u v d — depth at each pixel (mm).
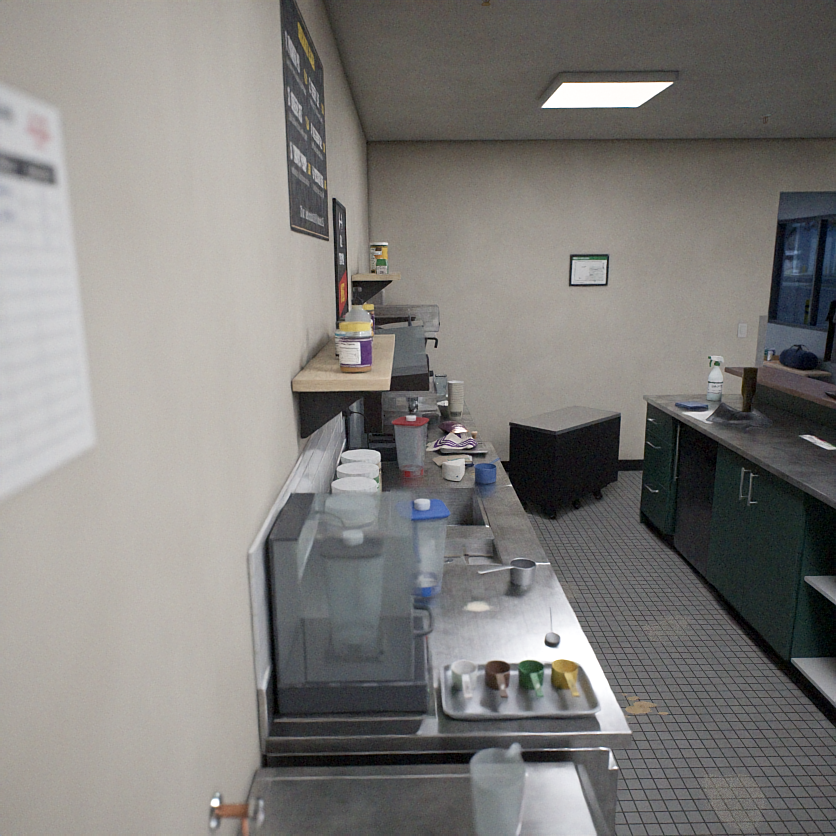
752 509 3246
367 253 5400
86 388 612
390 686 1363
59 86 576
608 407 5928
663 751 2581
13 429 497
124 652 694
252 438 1283
